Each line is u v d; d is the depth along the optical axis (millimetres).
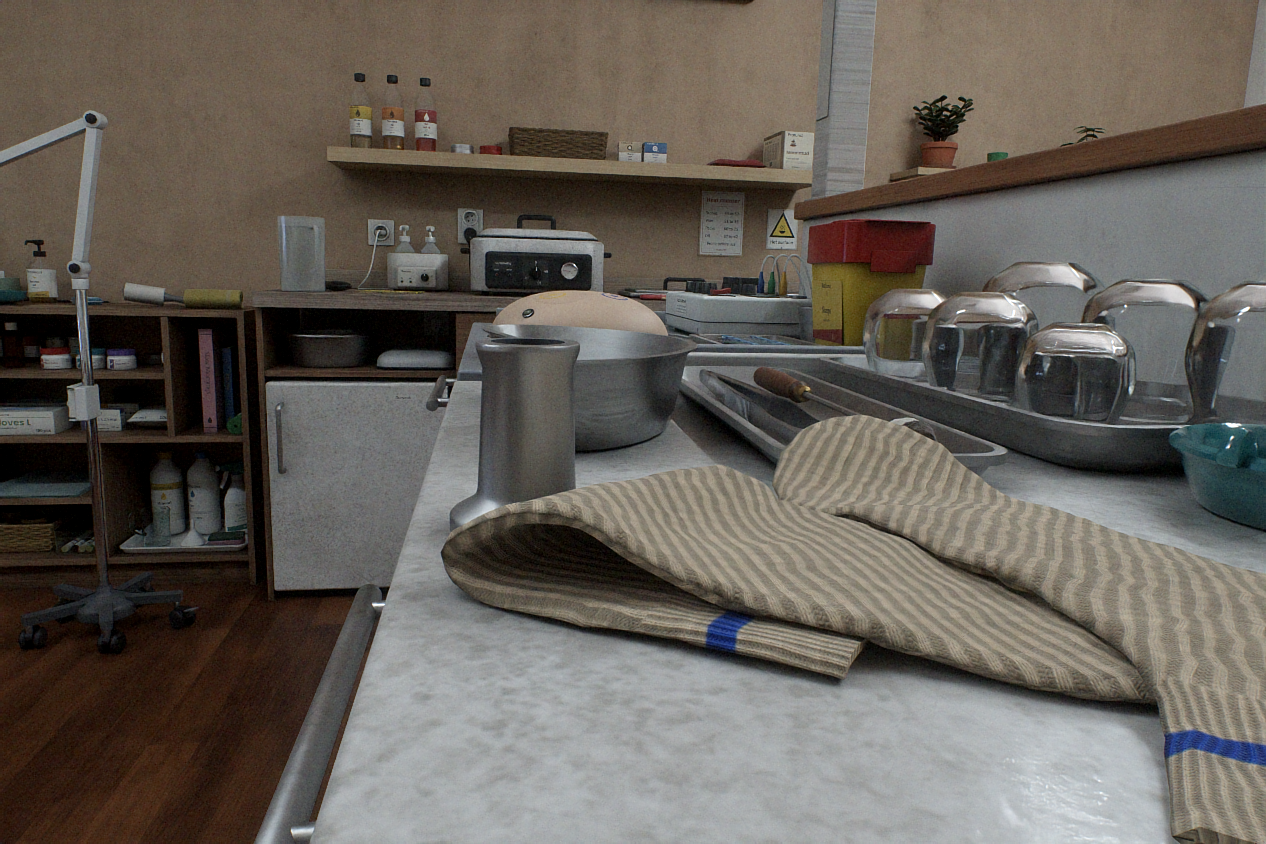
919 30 2861
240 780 1543
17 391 2601
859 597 181
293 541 2336
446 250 2735
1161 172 607
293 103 2589
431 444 2352
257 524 2492
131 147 2538
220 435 2408
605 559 214
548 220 2513
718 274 2892
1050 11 2923
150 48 2502
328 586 2372
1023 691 162
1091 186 677
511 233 2388
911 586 194
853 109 1226
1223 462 269
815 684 163
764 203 2876
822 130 1251
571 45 2690
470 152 2536
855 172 1242
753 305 1004
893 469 296
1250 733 137
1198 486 295
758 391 467
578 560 213
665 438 401
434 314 2754
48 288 2465
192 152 2567
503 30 2650
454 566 202
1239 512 278
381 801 123
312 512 2331
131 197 2561
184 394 2451
